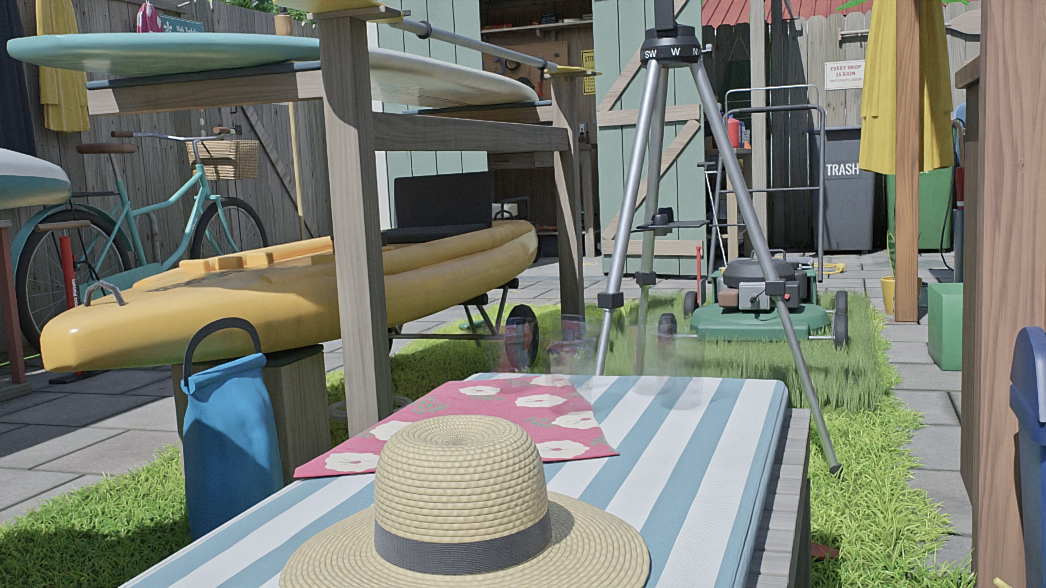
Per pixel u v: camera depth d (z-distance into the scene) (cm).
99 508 218.9
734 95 761.5
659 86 225.9
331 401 314.5
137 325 190.2
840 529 191.2
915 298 412.1
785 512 117.6
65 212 398.9
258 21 600.4
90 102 231.0
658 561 91.2
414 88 308.6
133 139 494.9
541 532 88.0
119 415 314.8
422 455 85.3
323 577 86.5
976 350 156.6
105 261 476.0
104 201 475.5
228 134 472.9
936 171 665.5
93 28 468.8
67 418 314.0
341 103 209.0
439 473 83.8
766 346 346.2
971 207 198.7
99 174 472.3
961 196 425.6
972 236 197.2
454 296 280.7
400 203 364.6
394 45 653.6
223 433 187.4
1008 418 150.4
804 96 748.6
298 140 644.1
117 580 177.6
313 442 242.2
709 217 718.3
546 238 775.4
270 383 230.1
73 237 456.6
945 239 672.1
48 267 442.1
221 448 188.2
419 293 259.4
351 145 209.7
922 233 676.0
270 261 280.8
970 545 180.3
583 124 796.2
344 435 277.9
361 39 210.4
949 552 177.6
